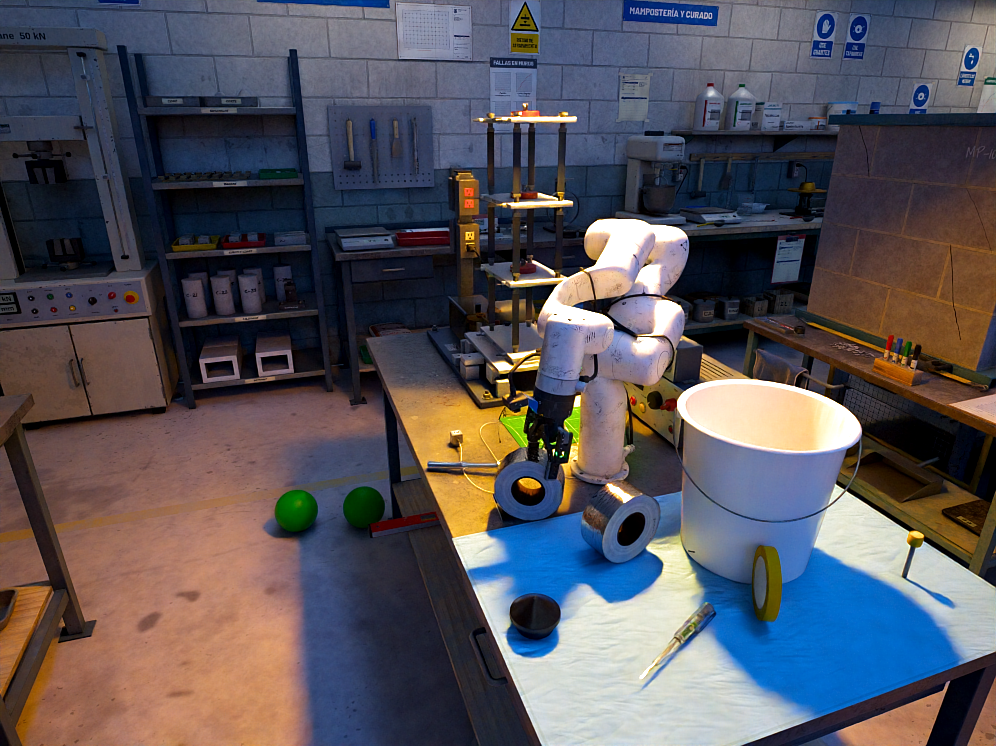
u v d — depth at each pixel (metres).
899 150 2.336
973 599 0.981
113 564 2.227
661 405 1.421
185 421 3.307
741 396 1.140
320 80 3.471
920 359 2.333
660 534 1.144
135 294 3.098
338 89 3.516
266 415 3.376
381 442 3.089
